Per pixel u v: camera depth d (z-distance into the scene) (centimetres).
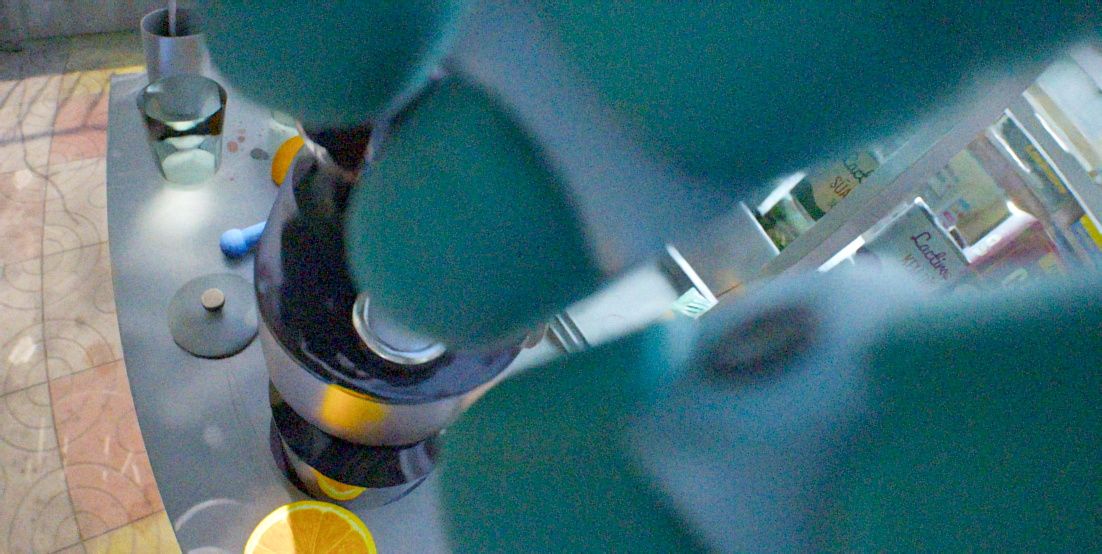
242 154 36.5
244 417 24.2
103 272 83.8
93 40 118.6
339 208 15.8
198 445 21.5
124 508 60.1
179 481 19.6
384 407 13.3
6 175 75.6
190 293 26.1
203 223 30.4
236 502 20.8
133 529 58.9
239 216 32.7
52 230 79.2
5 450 49.2
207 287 27.1
